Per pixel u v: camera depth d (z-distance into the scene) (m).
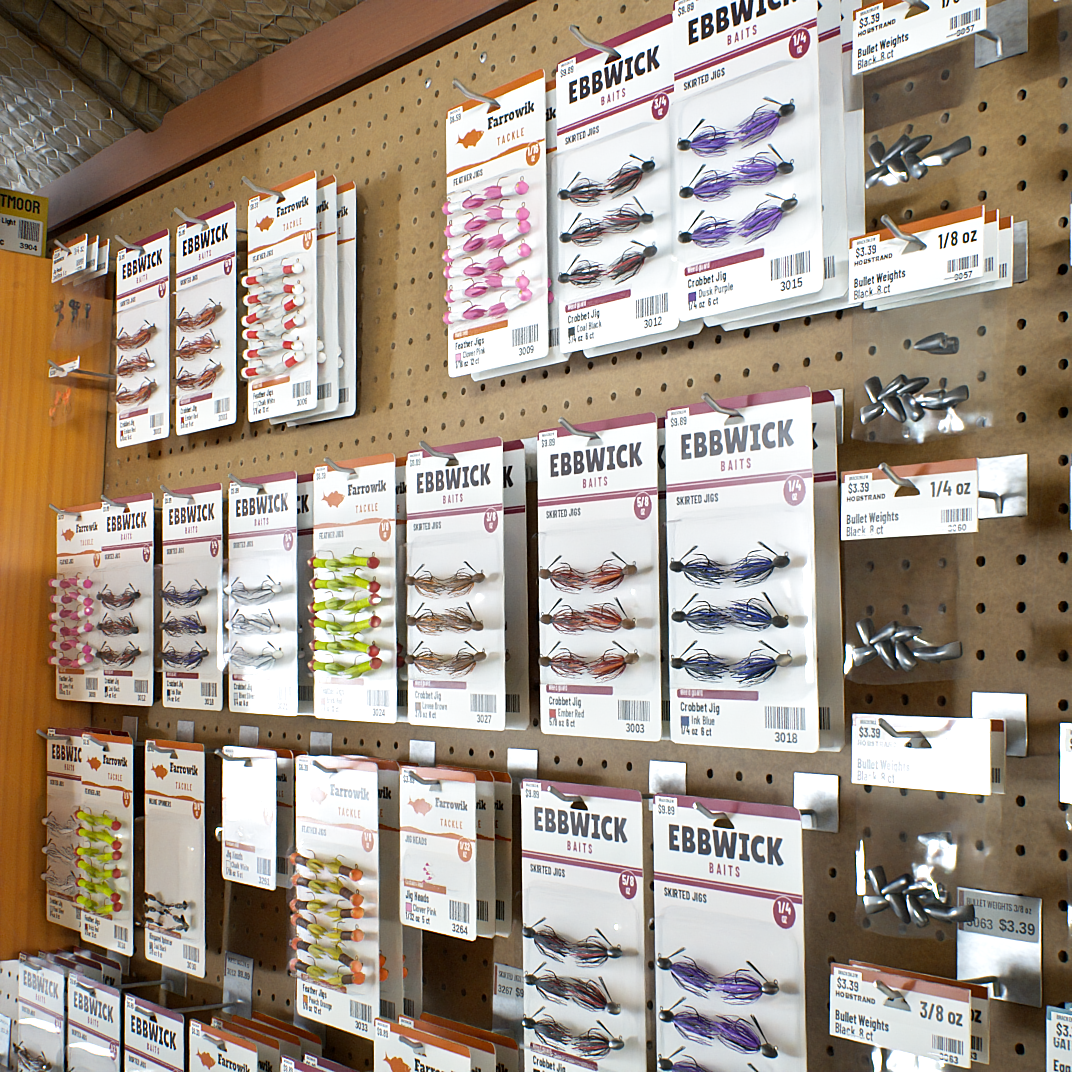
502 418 1.222
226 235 1.446
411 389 1.317
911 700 0.901
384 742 1.307
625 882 0.964
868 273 0.851
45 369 1.739
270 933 1.424
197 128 1.653
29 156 1.920
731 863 0.893
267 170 1.541
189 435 1.623
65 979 1.605
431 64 1.332
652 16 1.119
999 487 0.865
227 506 1.548
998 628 0.860
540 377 1.185
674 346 1.075
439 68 1.322
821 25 0.920
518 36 1.240
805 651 0.875
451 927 1.097
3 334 1.711
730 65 0.948
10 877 1.686
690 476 0.948
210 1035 1.324
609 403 1.123
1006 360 0.870
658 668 0.971
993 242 0.805
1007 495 0.861
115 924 1.501
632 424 0.994
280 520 1.332
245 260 1.559
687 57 0.977
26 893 1.696
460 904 1.090
